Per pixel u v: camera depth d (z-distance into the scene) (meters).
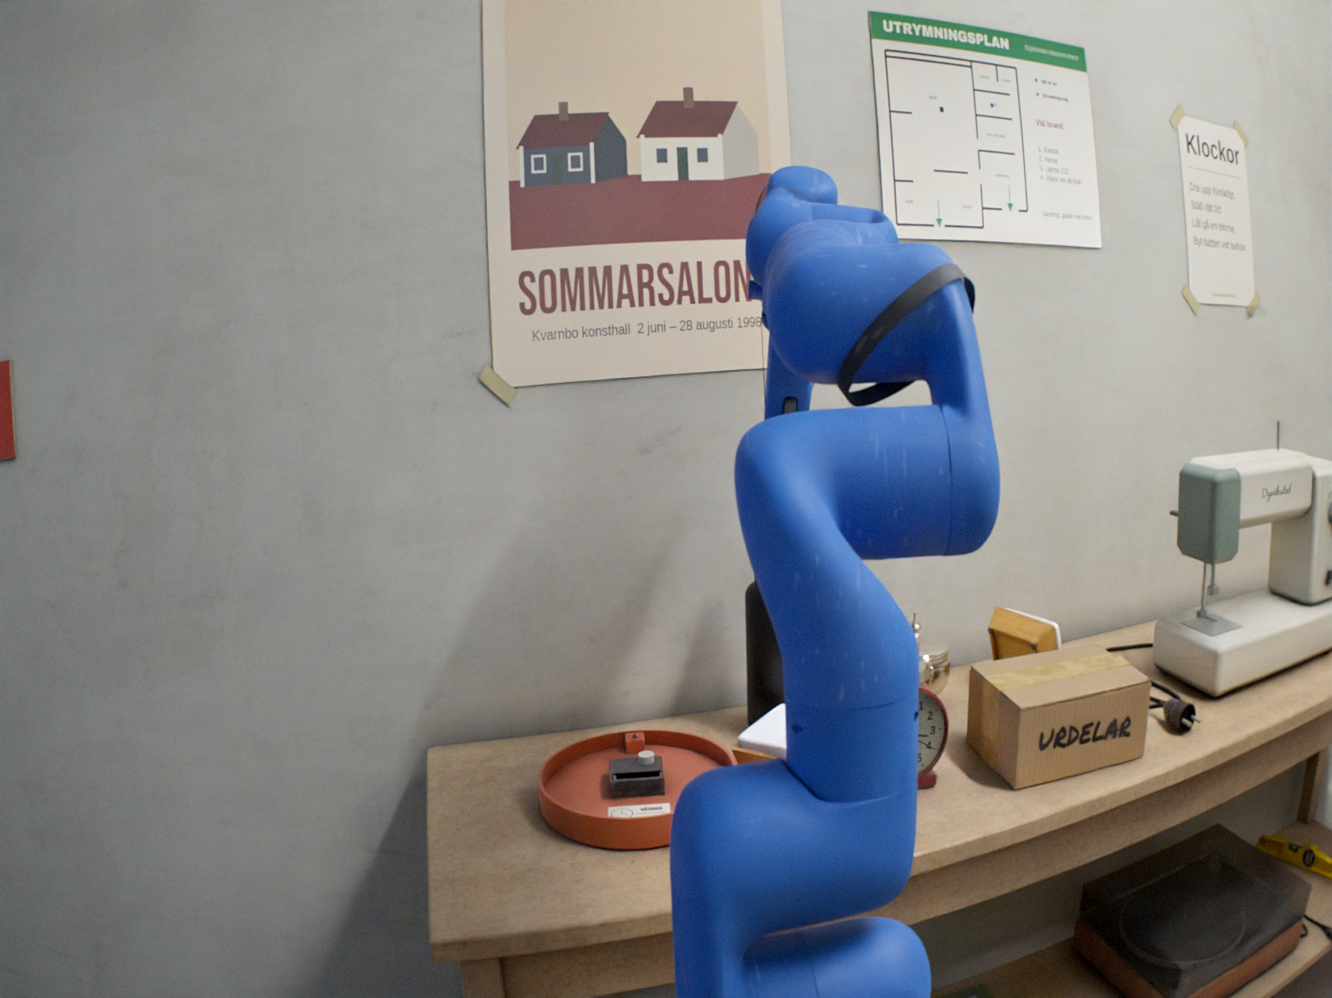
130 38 1.071
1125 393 1.479
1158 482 1.519
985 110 1.356
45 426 1.115
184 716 1.212
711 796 0.563
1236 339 1.532
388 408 1.228
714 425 1.327
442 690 1.291
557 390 1.275
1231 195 1.493
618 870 0.967
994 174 1.372
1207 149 1.468
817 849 0.546
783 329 0.655
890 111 1.323
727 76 1.266
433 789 1.158
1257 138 1.500
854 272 0.640
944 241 1.369
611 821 1.000
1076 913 1.609
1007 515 1.451
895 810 0.557
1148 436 1.502
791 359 0.664
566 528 1.301
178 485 1.175
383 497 1.241
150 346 1.142
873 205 1.338
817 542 0.555
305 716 1.252
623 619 1.334
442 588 1.274
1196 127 1.457
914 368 0.653
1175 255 1.475
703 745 1.185
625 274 1.272
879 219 0.867
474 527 1.273
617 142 1.246
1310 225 1.562
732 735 1.279
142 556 1.173
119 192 1.101
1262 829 1.737
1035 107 1.375
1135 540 1.521
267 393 1.189
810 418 0.612
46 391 1.109
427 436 1.244
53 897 1.187
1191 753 1.047
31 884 1.175
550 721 1.330
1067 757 1.047
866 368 0.655
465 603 1.283
